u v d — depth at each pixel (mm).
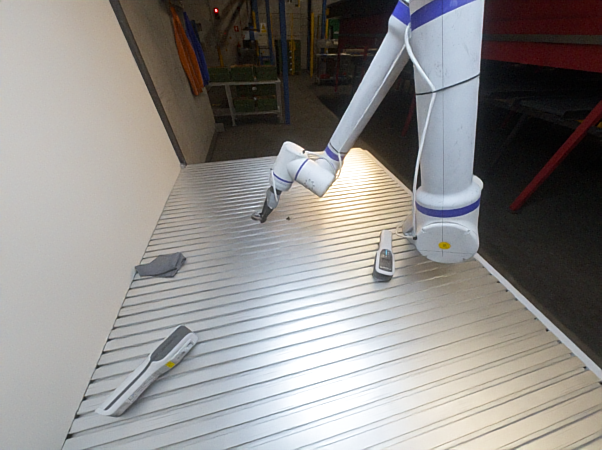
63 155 546
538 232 2022
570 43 1660
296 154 735
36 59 510
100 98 714
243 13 9365
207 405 488
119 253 693
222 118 4694
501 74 3318
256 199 1096
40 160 485
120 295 668
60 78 570
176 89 2164
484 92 2361
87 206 596
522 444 445
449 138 459
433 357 563
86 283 555
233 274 755
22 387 387
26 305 415
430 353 570
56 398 440
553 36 1701
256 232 915
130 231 765
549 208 2304
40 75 515
